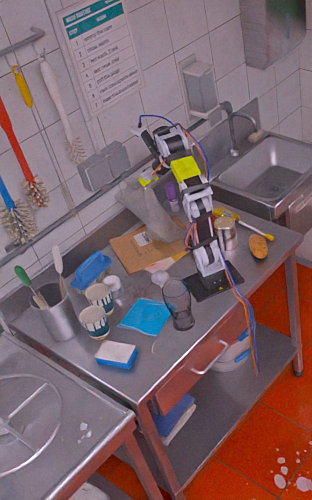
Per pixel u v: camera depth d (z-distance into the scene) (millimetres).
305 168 2720
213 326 1923
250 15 2370
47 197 1834
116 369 1822
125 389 1767
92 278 2052
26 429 1732
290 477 2472
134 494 2466
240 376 2577
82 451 1668
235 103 2593
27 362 1909
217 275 1998
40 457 1664
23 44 1626
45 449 1681
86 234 2153
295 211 2537
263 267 2099
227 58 2438
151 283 2080
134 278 2103
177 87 2264
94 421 1735
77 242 2124
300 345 2676
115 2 1887
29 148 1834
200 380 2576
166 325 1936
